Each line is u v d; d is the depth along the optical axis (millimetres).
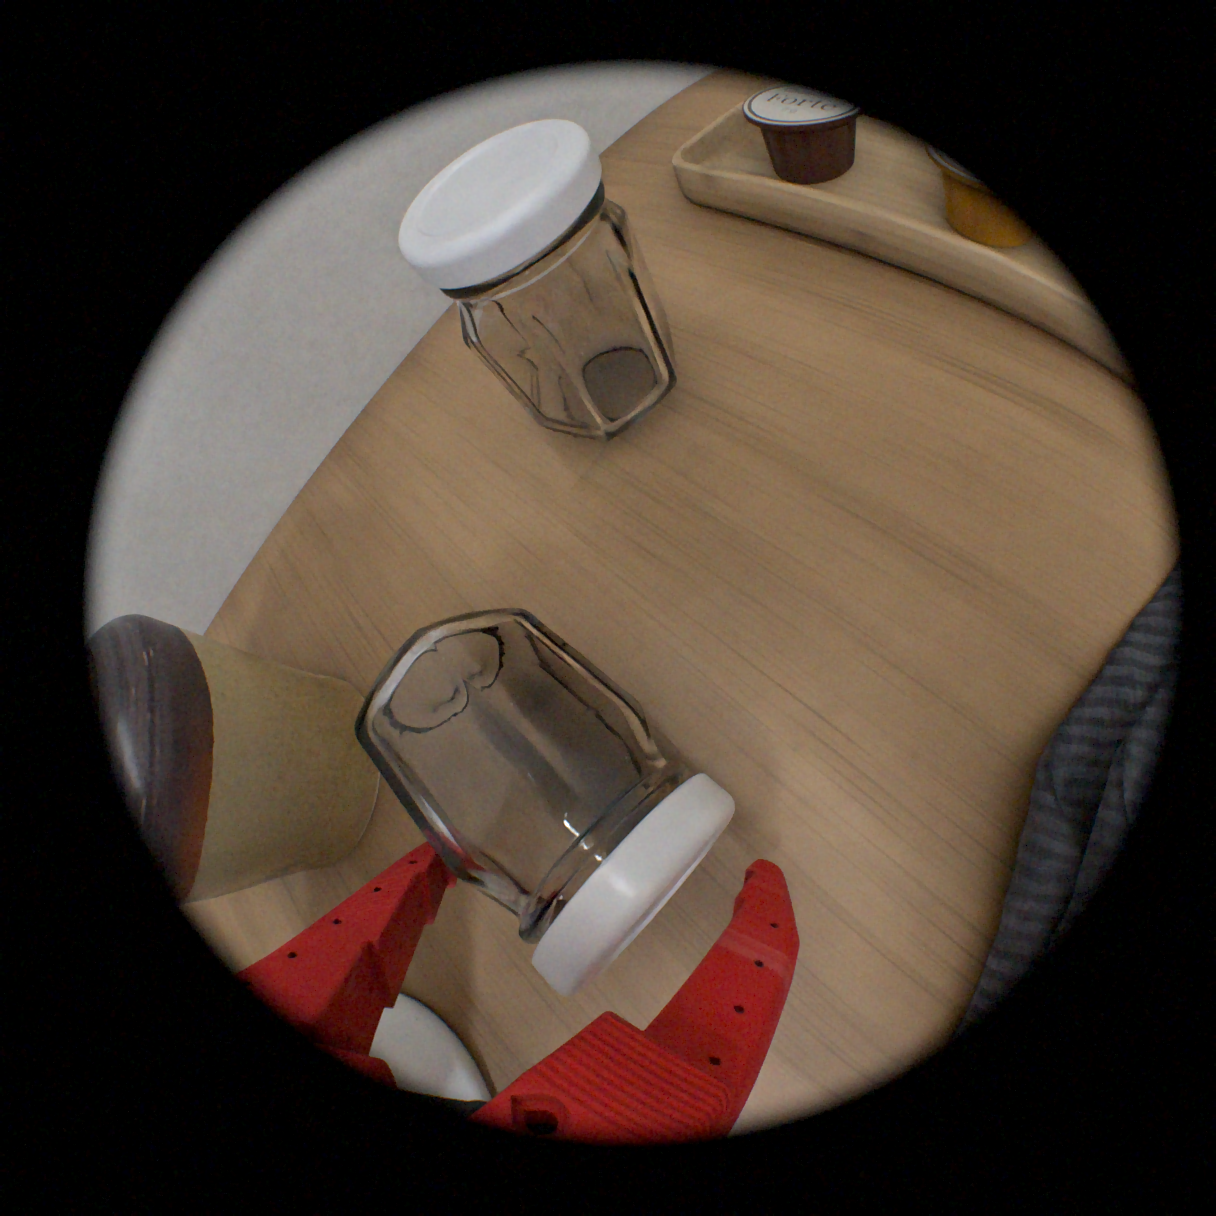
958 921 92
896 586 117
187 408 166
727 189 158
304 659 185
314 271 172
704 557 137
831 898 103
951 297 132
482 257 91
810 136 137
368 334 204
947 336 129
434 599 168
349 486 205
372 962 70
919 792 103
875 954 96
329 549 198
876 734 109
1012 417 117
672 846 76
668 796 83
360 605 181
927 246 123
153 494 173
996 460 115
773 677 121
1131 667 88
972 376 123
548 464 167
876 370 134
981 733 101
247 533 215
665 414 155
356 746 150
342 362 203
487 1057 117
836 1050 92
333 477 212
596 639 142
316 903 152
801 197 140
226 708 110
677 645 132
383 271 191
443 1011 125
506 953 124
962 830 97
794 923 81
